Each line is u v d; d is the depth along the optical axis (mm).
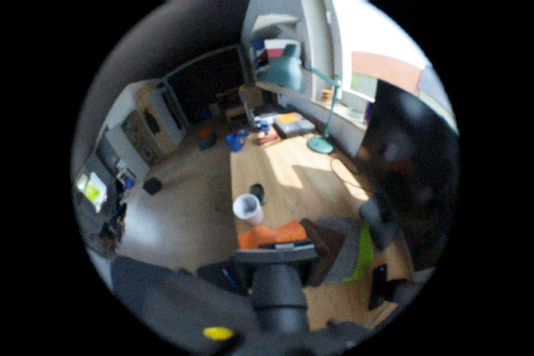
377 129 210
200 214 1223
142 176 2089
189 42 995
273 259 101
